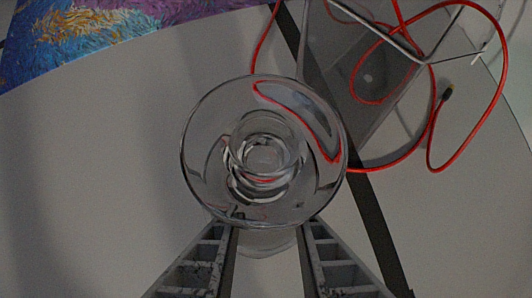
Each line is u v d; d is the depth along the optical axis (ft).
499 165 1.134
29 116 1.140
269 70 1.249
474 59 0.672
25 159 1.063
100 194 1.032
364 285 0.283
